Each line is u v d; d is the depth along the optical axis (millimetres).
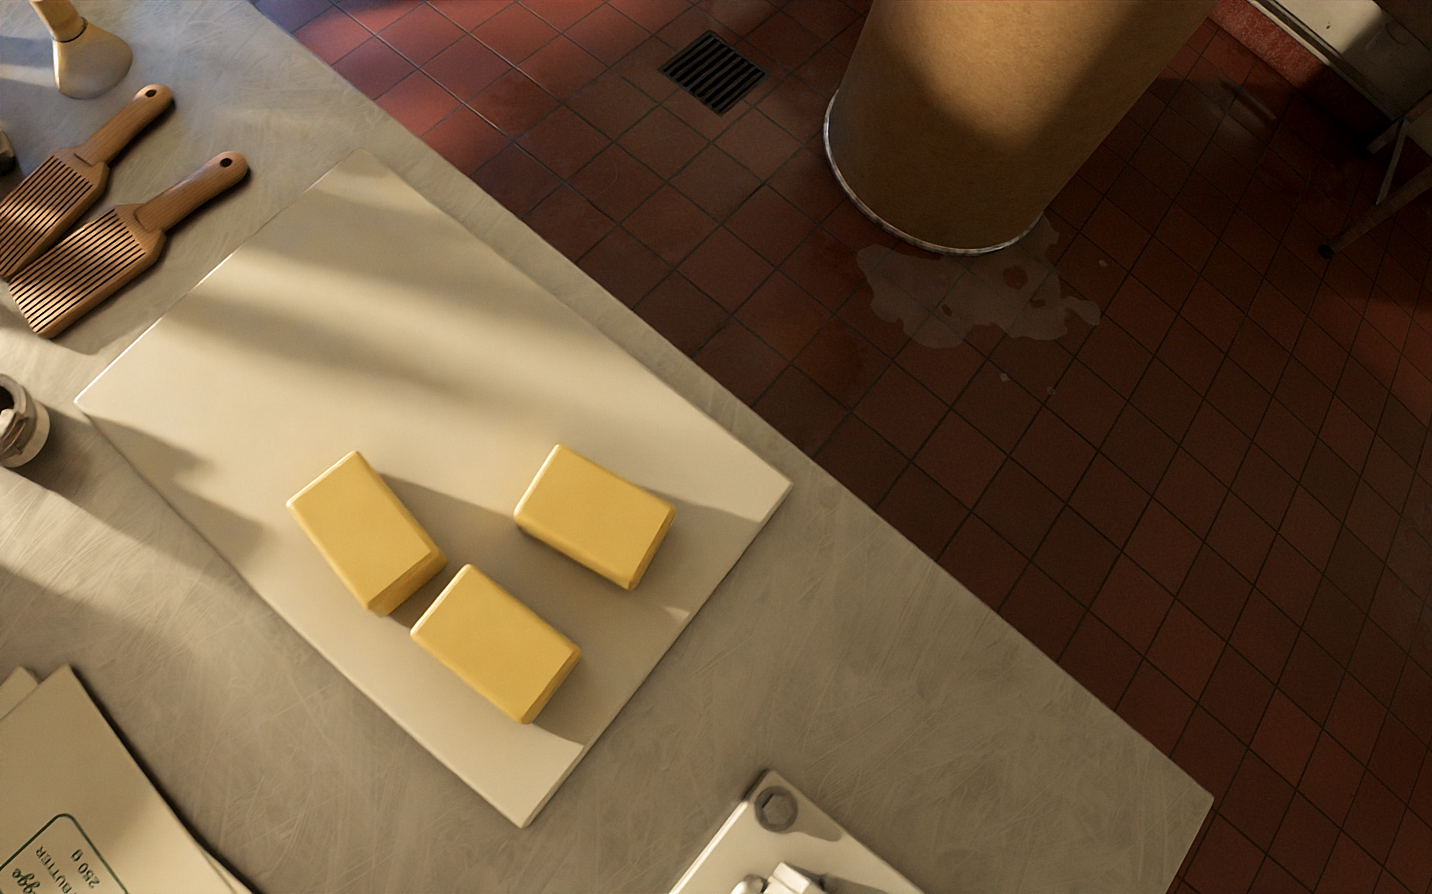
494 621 524
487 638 519
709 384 672
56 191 632
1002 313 1776
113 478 573
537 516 551
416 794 536
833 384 1653
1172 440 1733
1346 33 2043
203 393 589
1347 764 1532
